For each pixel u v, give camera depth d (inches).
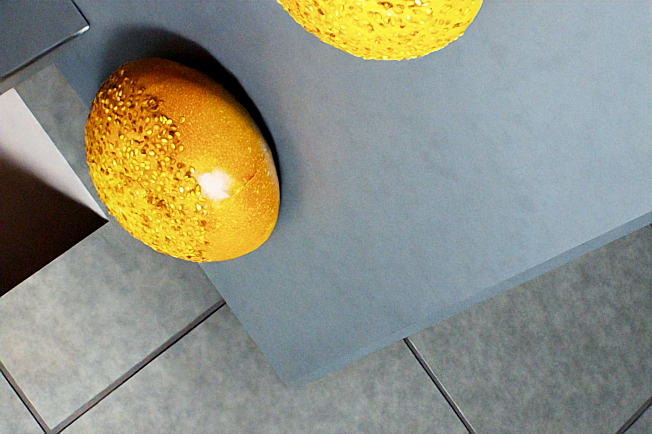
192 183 21.12
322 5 17.42
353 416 26.26
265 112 21.39
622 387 29.15
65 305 24.40
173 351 25.04
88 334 24.44
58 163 25.29
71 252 24.70
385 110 19.83
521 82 18.11
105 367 24.42
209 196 21.18
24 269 27.77
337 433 26.02
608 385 29.01
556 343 28.71
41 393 23.81
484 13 17.95
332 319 22.75
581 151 18.04
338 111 20.41
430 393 27.11
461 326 27.82
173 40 21.91
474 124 18.94
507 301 28.46
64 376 24.06
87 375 24.24
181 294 25.40
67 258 24.64
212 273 24.16
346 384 26.37
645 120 17.22
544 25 17.47
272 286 23.31
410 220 20.57
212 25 21.20
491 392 27.72
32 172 25.95
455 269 20.47
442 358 27.44
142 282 25.13
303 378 24.08
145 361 24.76
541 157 18.50
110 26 22.69
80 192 25.30
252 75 21.18
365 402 26.45
